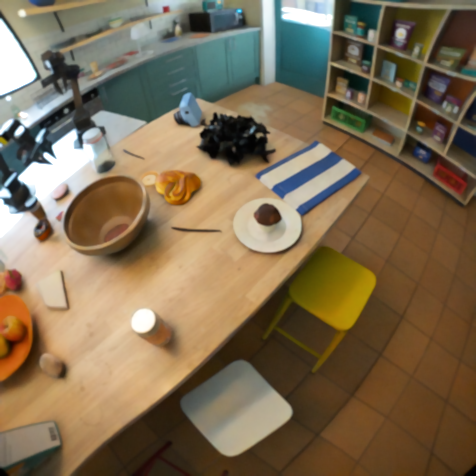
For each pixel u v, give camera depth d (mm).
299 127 2688
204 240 777
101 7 1762
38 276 720
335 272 975
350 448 993
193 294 678
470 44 1380
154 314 530
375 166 2288
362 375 1262
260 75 3298
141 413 492
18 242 812
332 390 1235
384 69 1871
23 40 1504
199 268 723
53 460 406
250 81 3319
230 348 1435
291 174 913
